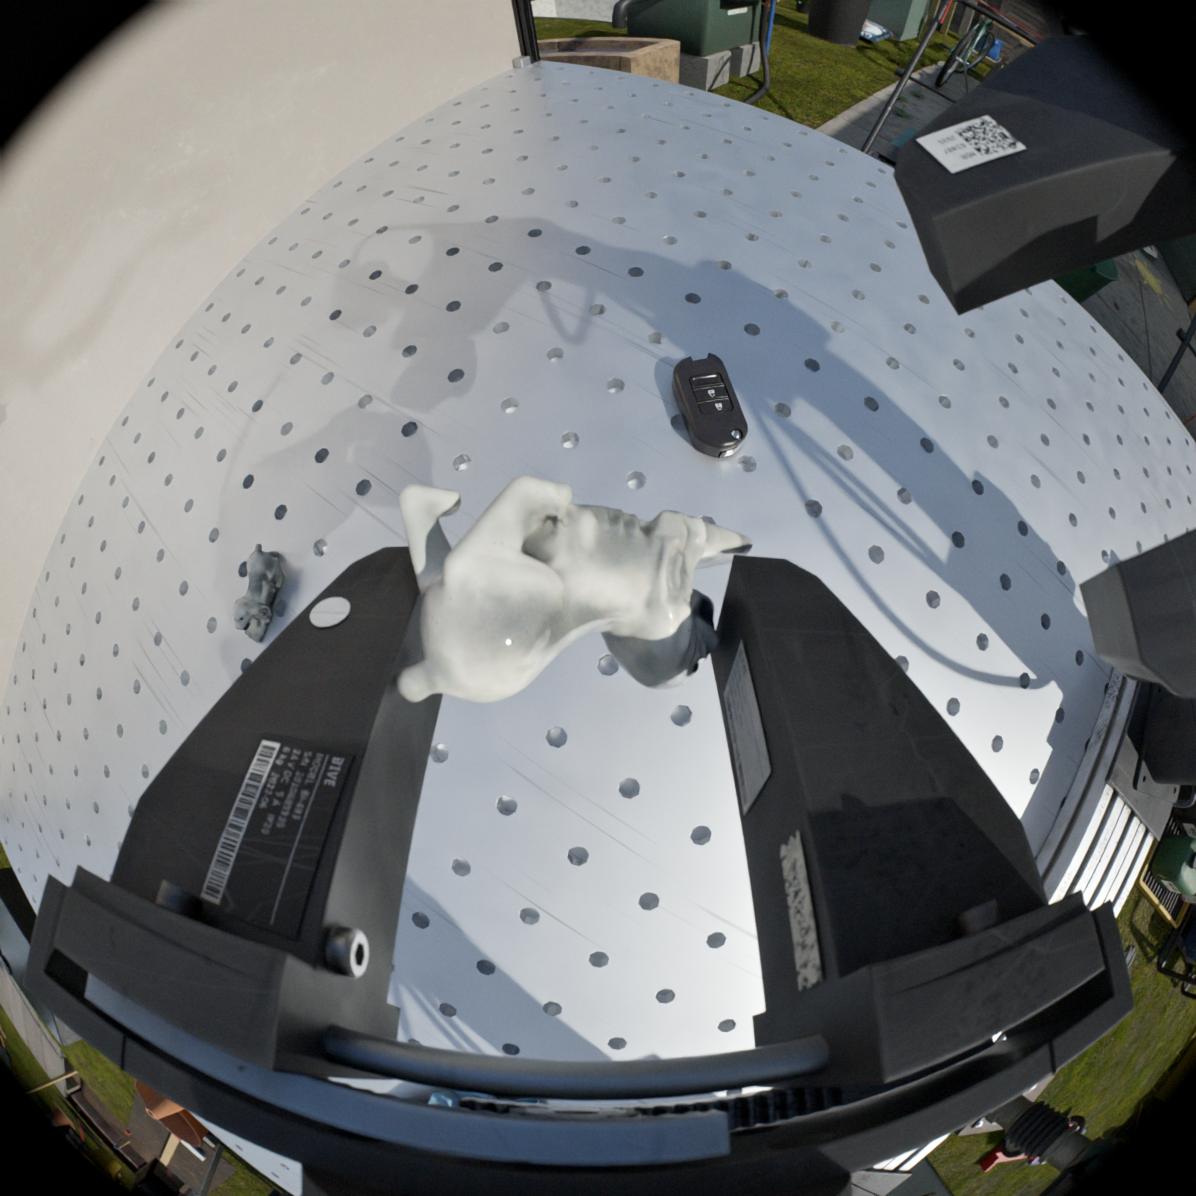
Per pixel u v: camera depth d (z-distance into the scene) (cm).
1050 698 29.2
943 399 34.2
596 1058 26.6
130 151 18.2
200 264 36.6
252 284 40.0
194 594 33.8
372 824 6.0
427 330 36.6
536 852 29.6
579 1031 27.1
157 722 32.2
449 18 32.1
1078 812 25.7
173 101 17.5
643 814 29.8
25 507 30.6
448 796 30.5
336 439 35.2
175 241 31.6
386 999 5.5
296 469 35.0
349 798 5.5
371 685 6.8
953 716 29.6
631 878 29.1
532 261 37.4
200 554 34.4
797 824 5.9
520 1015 27.5
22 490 29.4
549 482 7.8
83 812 30.9
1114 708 26.9
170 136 20.9
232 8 12.1
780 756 6.7
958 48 109.1
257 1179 73.9
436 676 7.2
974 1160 65.6
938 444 33.0
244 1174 73.4
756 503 32.7
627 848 29.4
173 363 39.0
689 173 39.2
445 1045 27.1
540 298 36.5
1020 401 33.4
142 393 38.7
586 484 33.5
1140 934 79.2
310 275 39.2
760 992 27.1
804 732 6.5
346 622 7.7
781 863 6.2
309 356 37.1
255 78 22.9
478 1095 25.7
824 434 33.4
